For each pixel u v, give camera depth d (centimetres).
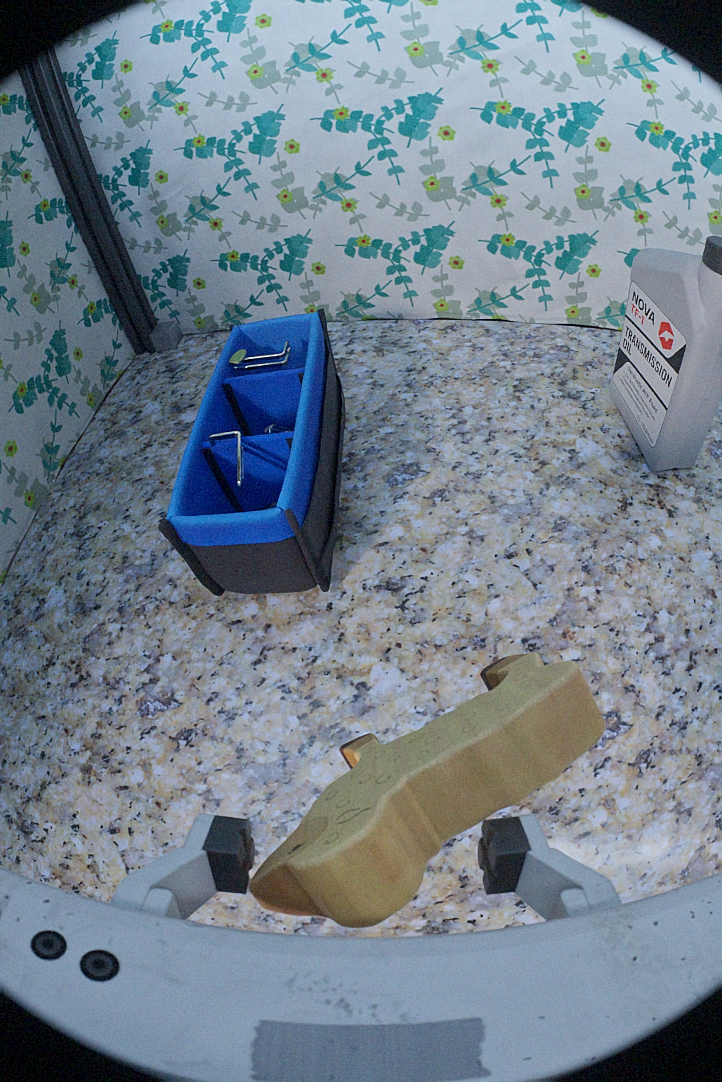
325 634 43.9
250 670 42.8
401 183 52.8
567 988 5.7
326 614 45.0
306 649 43.3
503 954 6.8
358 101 43.9
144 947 6.6
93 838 34.7
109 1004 5.0
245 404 49.3
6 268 46.1
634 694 36.3
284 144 49.8
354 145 49.1
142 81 40.7
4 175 40.3
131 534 53.9
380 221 58.1
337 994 6.1
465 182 51.2
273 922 30.0
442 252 60.7
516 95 39.7
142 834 34.9
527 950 6.8
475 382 60.1
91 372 67.6
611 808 31.4
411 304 68.1
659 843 28.7
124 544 53.2
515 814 32.8
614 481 48.7
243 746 38.9
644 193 45.7
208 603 47.3
